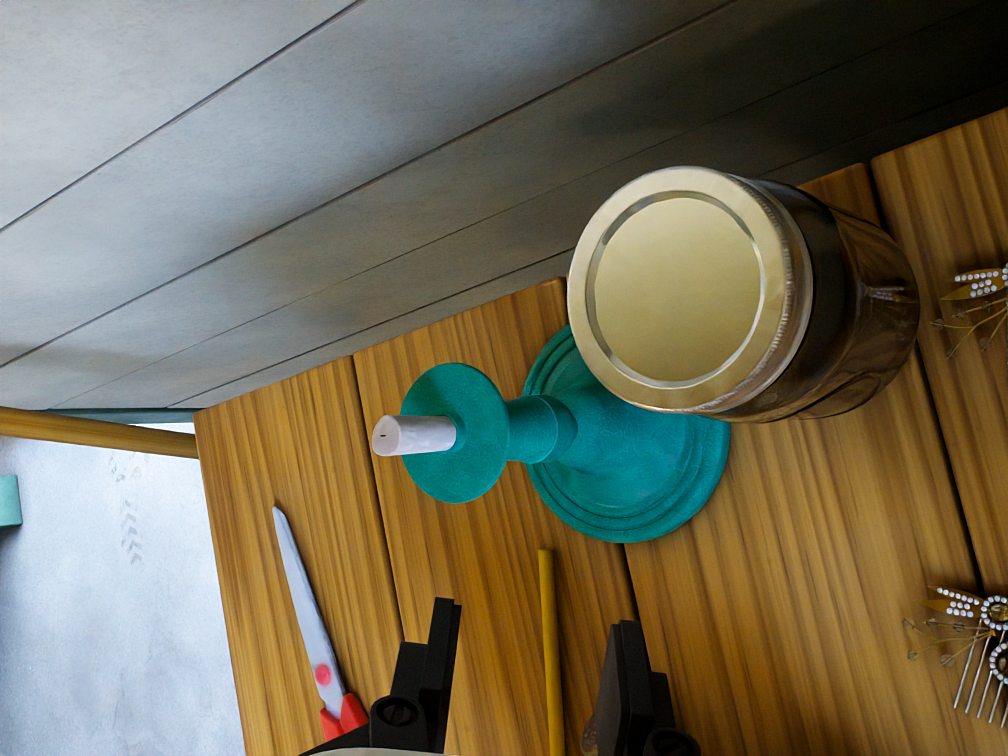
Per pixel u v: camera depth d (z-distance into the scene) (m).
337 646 0.581
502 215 0.928
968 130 0.393
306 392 0.597
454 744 0.533
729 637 0.447
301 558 0.598
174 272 0.905
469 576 0.528
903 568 0.406
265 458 0.616
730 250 0.308
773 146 0.889
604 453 0.440
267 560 0.615
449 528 0.536
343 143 0.711
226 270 0.923
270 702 0.612
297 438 0.601
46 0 0.488
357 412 0.574
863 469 0.415
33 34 0.513
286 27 0.553
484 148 0.766
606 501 0.470
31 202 0.705
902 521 0.406
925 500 0.401
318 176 0.759
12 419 0.917
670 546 0.464
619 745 0.247
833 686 0.421
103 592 2.223
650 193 0.321
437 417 0.373
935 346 0.400
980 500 0.390
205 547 2.032
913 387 0.404
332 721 0.570
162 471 2.111
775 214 0.303
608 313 0.331
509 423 0.368
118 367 1.185
